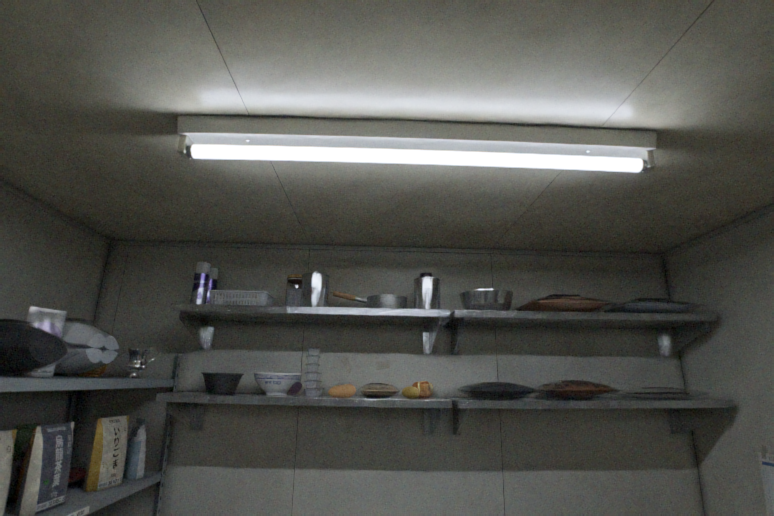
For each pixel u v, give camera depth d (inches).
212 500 65.85
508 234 71.44
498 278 78.31
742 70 32.28
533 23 28.83
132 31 29.87
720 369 65.49
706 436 67.70
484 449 69.36
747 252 61.10
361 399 59.97
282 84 35.57
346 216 64.78
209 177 52.61
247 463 67.67
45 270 62.17
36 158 48.04
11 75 34.19
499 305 67.27
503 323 70.47
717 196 54.98
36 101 37.67
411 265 78.58
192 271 77.03
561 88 35.34
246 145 41.89
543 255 79.93
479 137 40.40
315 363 72.78
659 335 75.67
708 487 66.58
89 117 40.20
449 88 35.75
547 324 71.05
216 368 72.01
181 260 77.59
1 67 33.22
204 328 72.26
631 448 69.94
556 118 39.48
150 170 50.91
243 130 39.89
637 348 75.09
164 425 68.98
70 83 35.32
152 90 36.34
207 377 64.97
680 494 67.89
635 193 54.82
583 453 69.53
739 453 60.99
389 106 38.32
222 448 68.23
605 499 67.46
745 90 34.54
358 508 66.19
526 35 29.89
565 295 69.54
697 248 71.37
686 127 40.12
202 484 66.50
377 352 73.65
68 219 66.45
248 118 39.90
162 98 37.43
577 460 69.18
